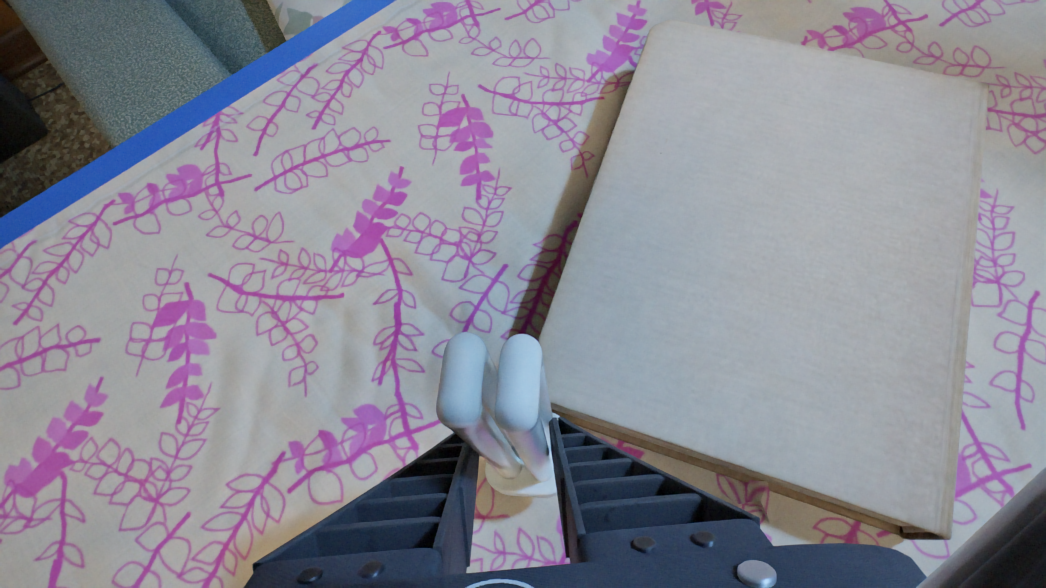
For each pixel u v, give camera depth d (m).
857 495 0.238
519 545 0.269
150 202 0.351
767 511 0.262
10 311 0.328
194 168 0.359
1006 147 0.335
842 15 0.376
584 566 0.097
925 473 0.240
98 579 0.272
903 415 0.249
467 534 0.154
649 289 0.276
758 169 0.298
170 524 0.280
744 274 0.277
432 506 0.144
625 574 0.094
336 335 0.313
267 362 0.309
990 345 0.292
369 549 0.131
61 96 1.439
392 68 0.381
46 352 0.318
